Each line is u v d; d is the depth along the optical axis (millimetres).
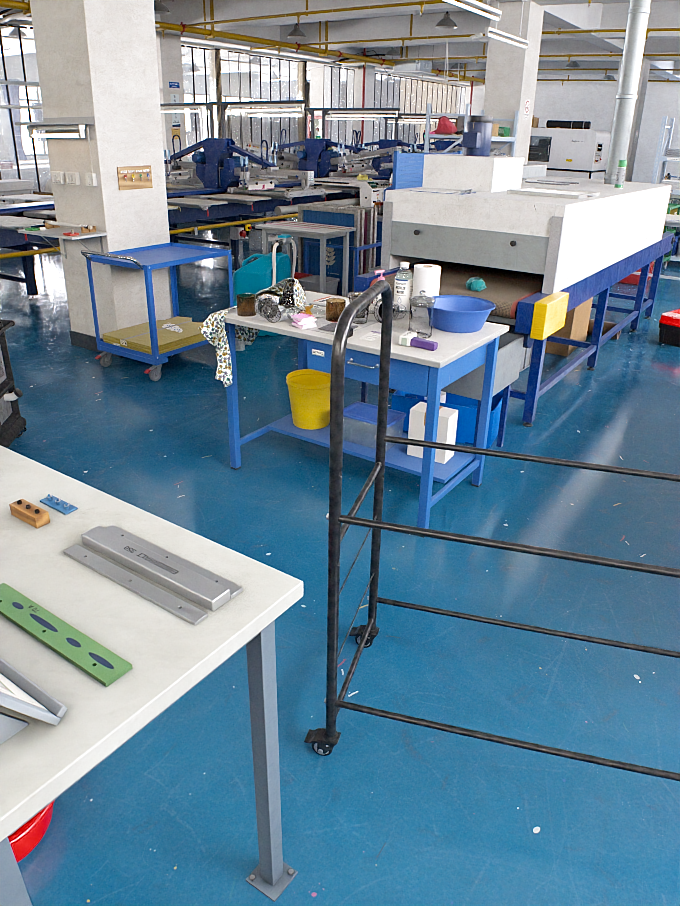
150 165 4964
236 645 1122
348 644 2358
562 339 5223
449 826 1729
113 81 4531
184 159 14945
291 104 8396
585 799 1802
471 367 3036
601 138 13953
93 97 4443
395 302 3239
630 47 4963
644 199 4989
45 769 863
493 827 1726
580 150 13903
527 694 2154
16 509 1416
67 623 1113
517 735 2003
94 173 4664
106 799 1776
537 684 2195
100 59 4405
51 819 1714
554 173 14374
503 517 3158
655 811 1766
